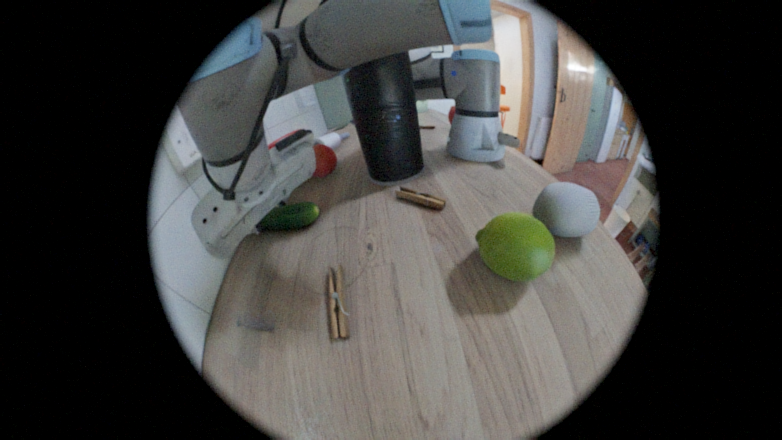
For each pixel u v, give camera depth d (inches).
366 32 2.04
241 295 5.69
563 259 4.80
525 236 3.69
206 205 3.72
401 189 9.30
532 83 42.52
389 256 6.57
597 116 46.24
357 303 5.30
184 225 4.14
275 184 6.69
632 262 22.16
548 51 29.54
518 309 4.14
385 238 7.27
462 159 11.55
